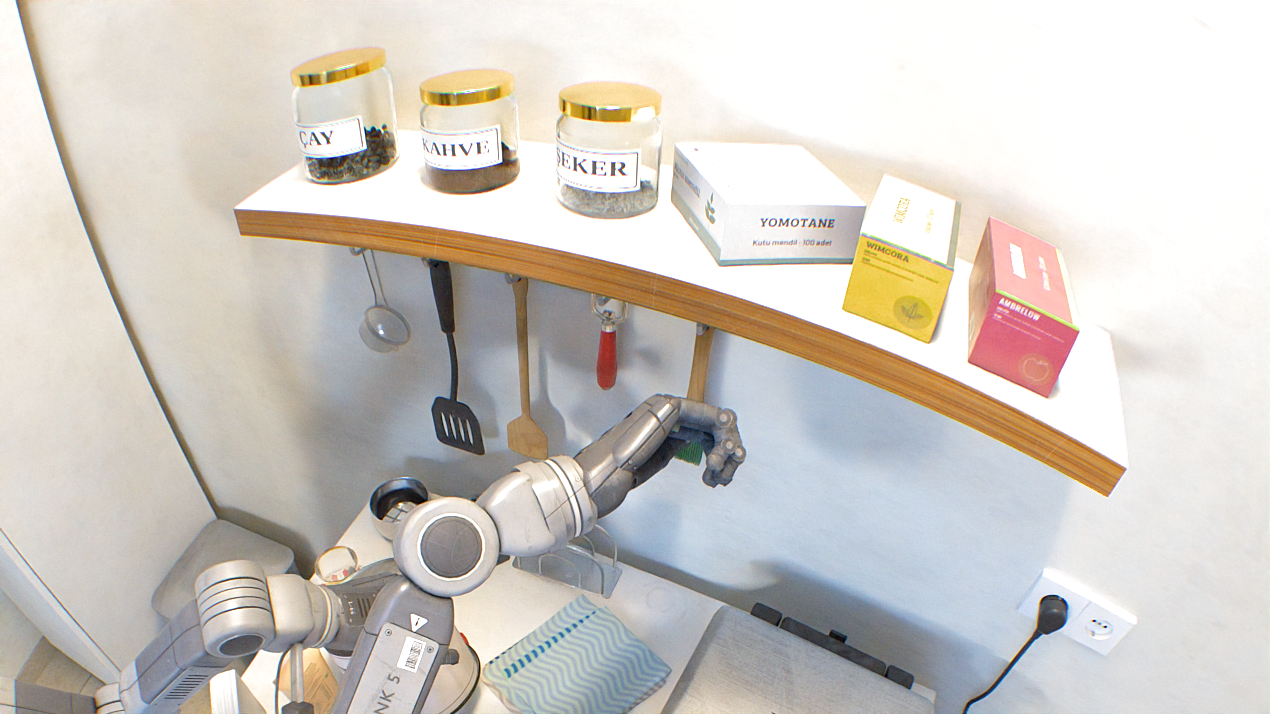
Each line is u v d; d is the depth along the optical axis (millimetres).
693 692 921
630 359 859
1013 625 908
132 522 1446
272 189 618
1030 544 789
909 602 978
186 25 576
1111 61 307
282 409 1254
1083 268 491
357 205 582
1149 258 438
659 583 1135
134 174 846
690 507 1032
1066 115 378
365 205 581
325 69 493
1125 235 437
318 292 963
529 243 536
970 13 345
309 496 1477
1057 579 797
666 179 597
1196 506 603
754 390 816
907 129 475
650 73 531
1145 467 613
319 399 1184
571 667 1060
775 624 992
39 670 1891
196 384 1300
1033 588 826
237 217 612
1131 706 894
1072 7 286
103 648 1494
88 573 1371
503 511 515
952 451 748
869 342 483
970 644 981
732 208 474
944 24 367
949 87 419
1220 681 754
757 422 854
